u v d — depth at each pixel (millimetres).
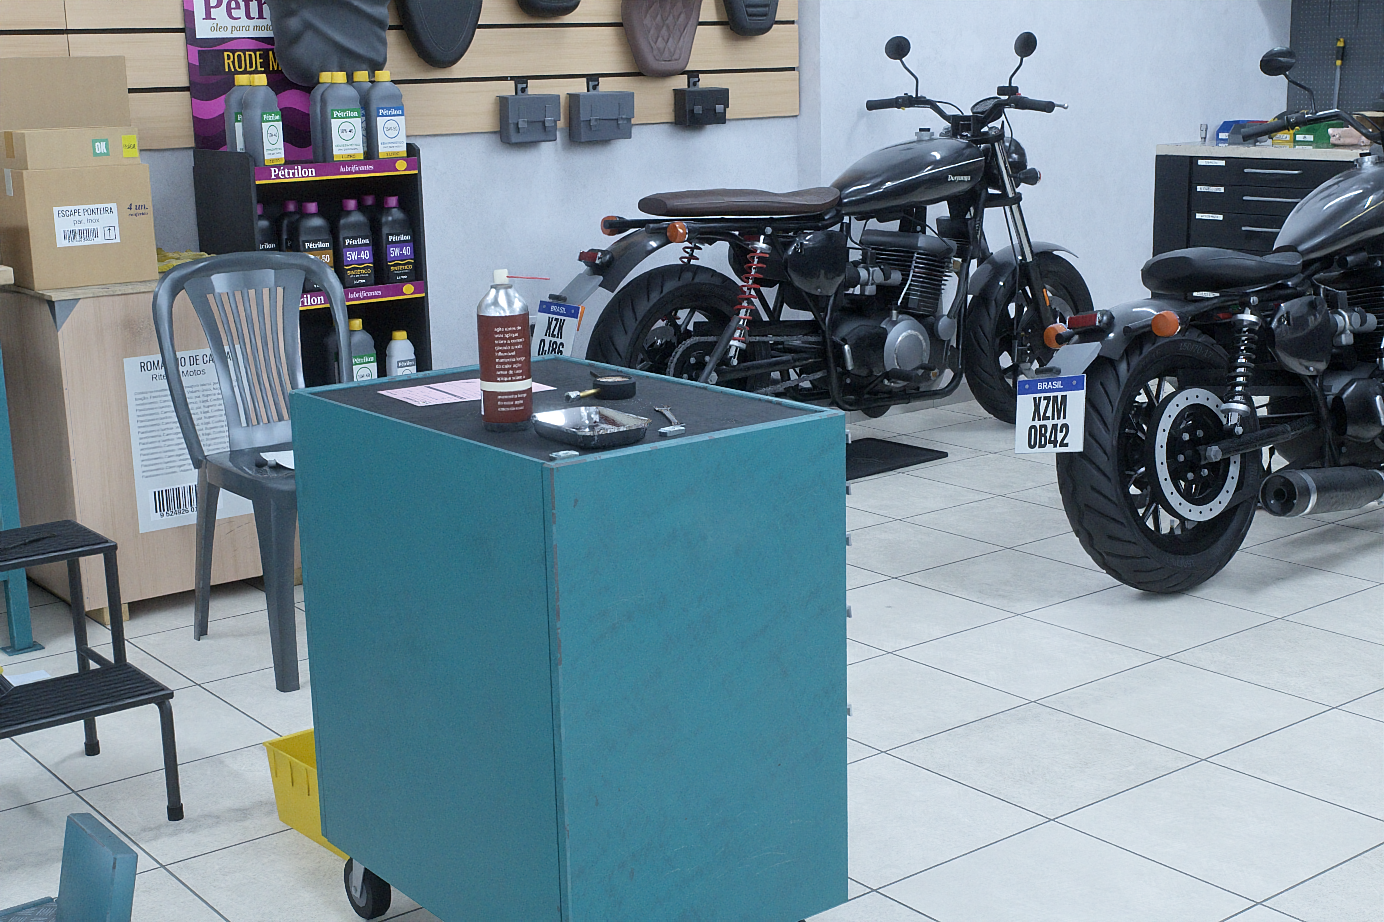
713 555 2262
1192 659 3861
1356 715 3519
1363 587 4336
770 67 6046
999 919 2733
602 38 5625
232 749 3490
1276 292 4406
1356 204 4645
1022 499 5258
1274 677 3740
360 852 2666
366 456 2454
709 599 2270
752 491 2284
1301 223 4664
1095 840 2995
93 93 4446
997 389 6096
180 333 4281
